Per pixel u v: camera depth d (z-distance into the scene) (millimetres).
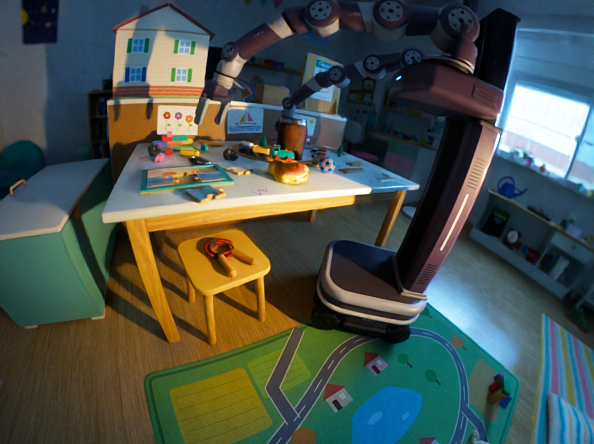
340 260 885
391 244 1563
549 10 803
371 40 2858
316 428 478
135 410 399
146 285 500
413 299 723
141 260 464
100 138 1822
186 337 690
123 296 756
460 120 548
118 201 387
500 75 383
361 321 764
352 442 438
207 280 592
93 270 625
